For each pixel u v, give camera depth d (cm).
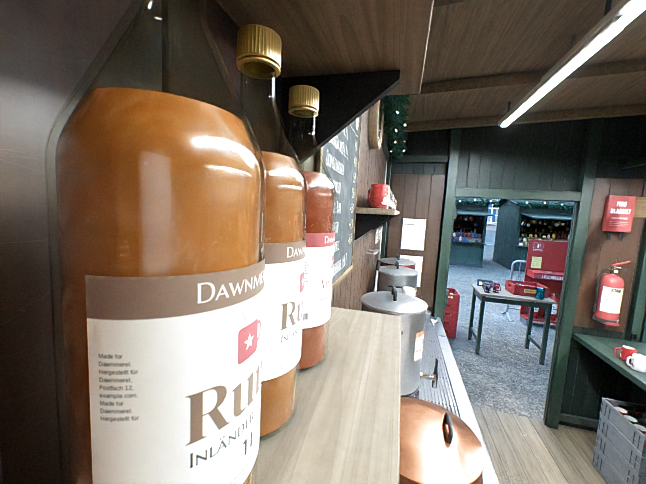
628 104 204.2
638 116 227.2
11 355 14.7
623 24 94.5
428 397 148.5
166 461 10.4
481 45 131.6
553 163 244.5
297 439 22.1
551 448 233.8
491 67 151.5
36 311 15.6
